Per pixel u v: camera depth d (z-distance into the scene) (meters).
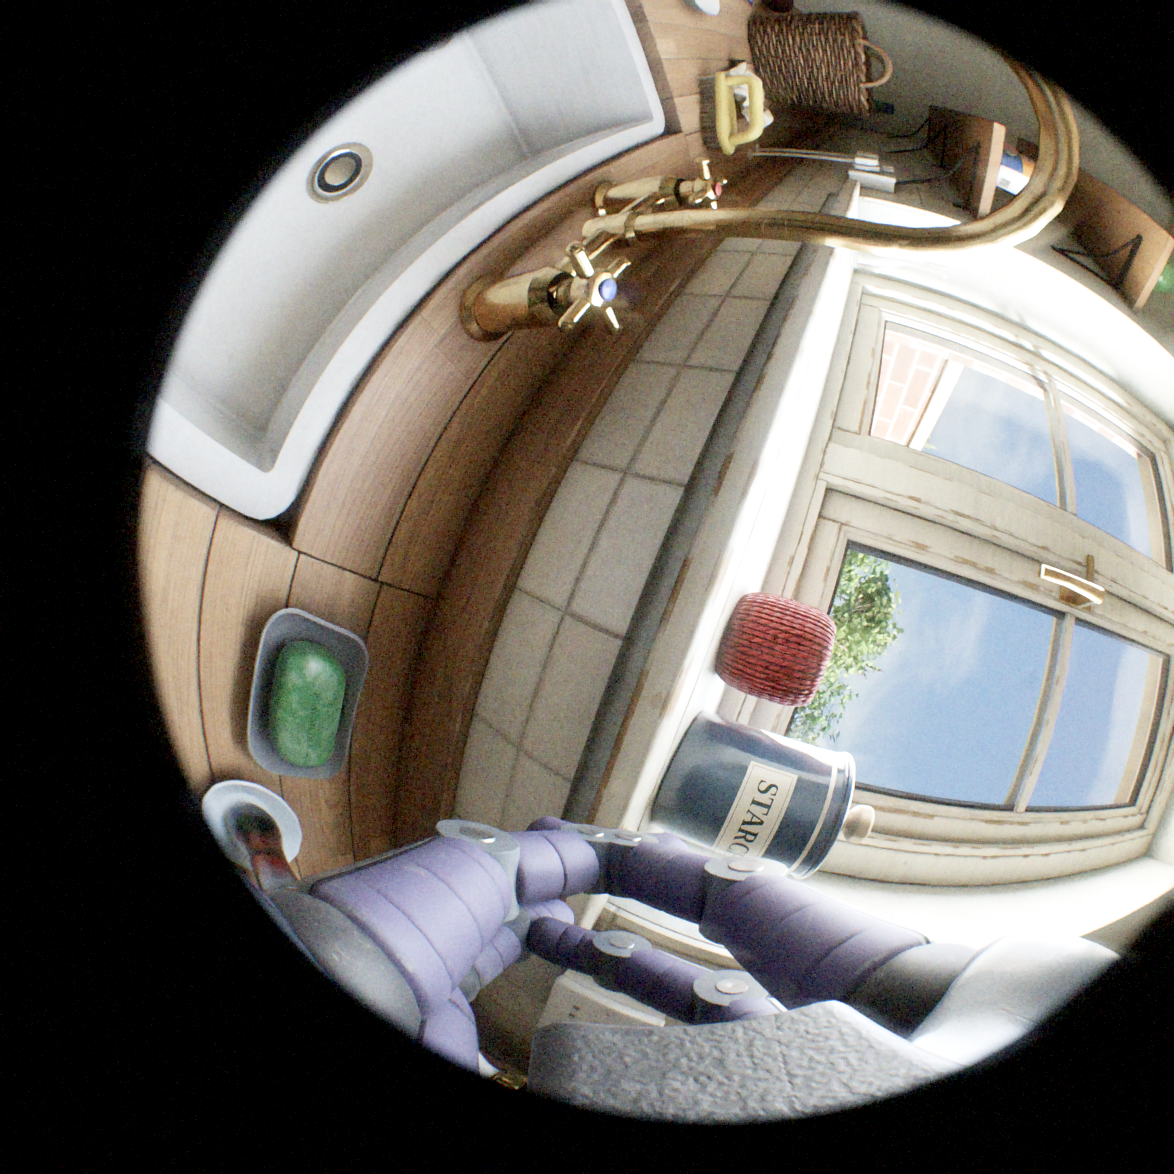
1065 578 0.281
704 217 0.167
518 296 0.160
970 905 0.174
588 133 0.230
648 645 0.215
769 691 0.227
